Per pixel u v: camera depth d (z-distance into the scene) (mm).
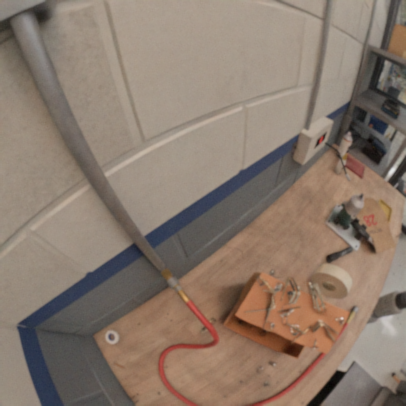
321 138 566
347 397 251
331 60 385
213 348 456
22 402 93
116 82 159
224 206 492
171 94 209
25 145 125
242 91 277
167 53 166
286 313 288
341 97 642
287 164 621
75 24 87
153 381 387
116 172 231
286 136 484
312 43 286
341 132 965
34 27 58
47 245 212
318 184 816
